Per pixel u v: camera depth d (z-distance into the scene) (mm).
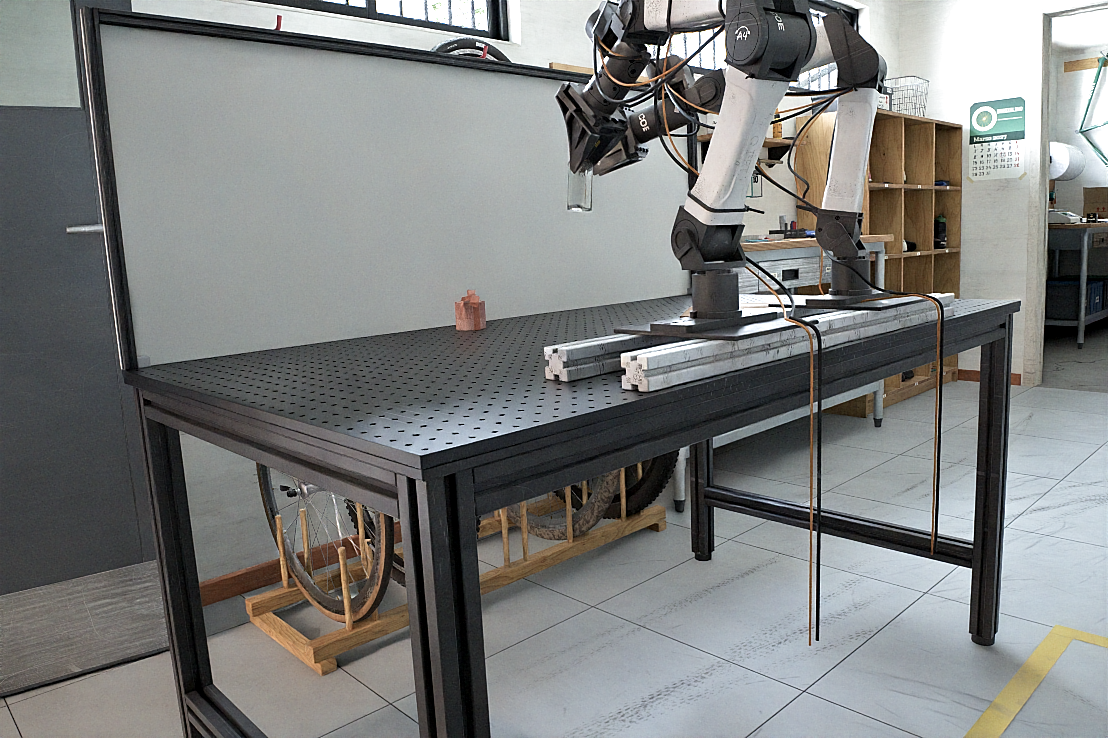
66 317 1742
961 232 4698
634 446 866
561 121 1893
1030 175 4371
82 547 1803
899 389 4229
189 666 1331
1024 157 4390
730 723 1553
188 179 1327
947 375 4749
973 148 4578
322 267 1507
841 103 1279
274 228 1436
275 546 2333
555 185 1896
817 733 1504
